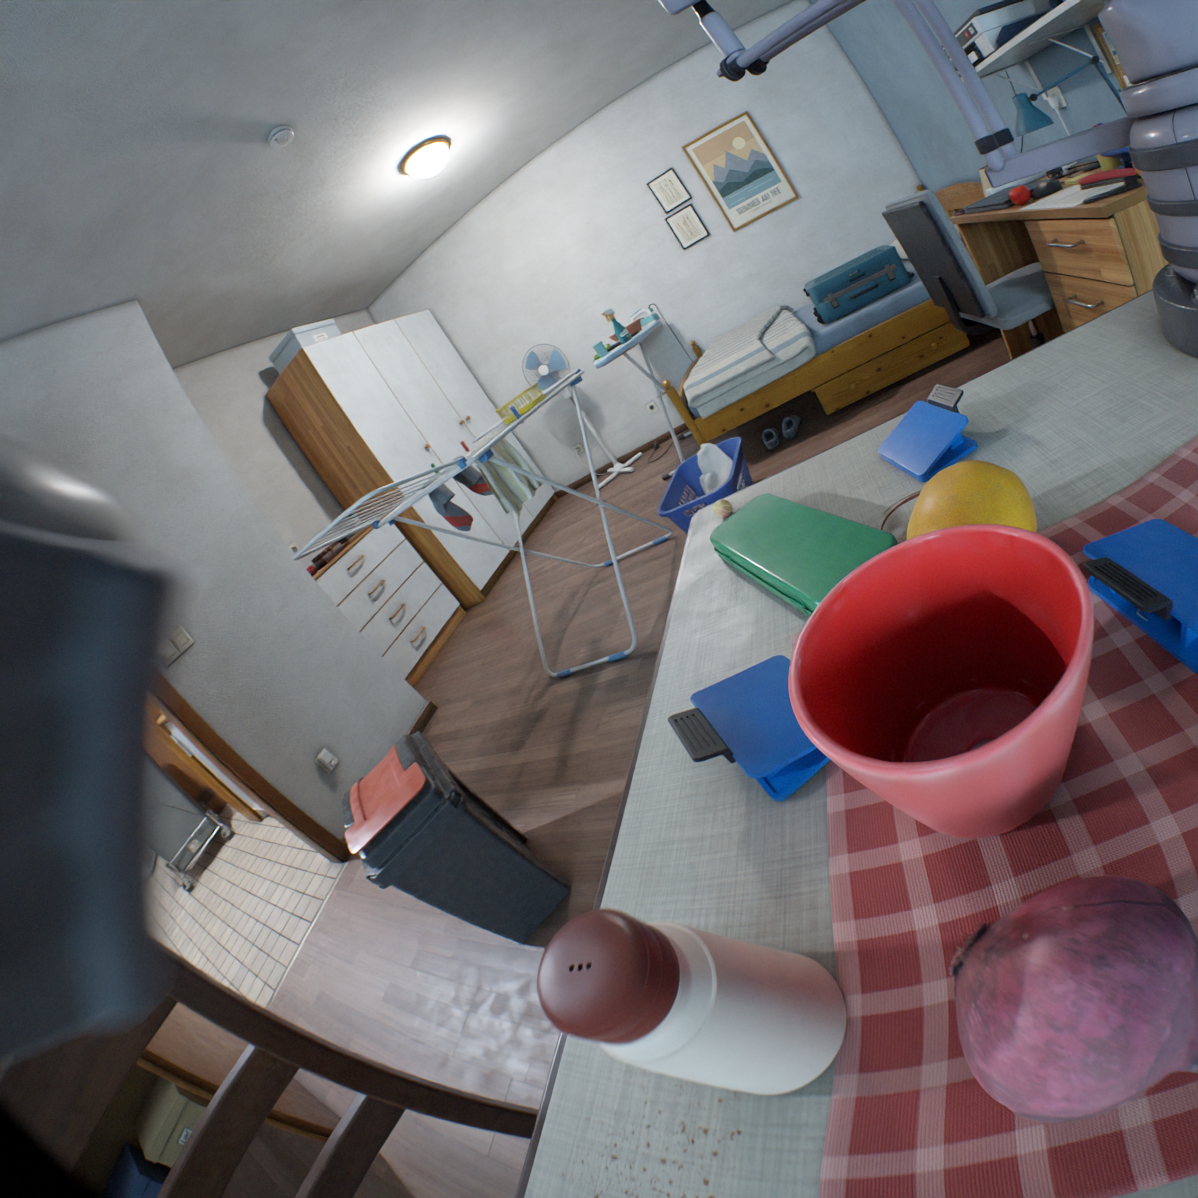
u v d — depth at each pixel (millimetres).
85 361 1194
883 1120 77
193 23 658
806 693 168
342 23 1081
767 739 239
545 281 3765
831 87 2861
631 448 4298
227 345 2571
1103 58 903
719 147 3166
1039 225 1065
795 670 175
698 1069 84
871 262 2360
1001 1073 54
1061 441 329
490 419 4138
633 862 235
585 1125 105
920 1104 77
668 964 96
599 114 3148
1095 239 856
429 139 2215
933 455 395
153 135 881
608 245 3588
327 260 2685
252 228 1789
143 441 1395
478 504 3582
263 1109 110
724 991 96
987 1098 68
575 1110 112
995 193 1455
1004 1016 65
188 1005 127
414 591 2909
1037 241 1122
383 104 1677
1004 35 983
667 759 295
